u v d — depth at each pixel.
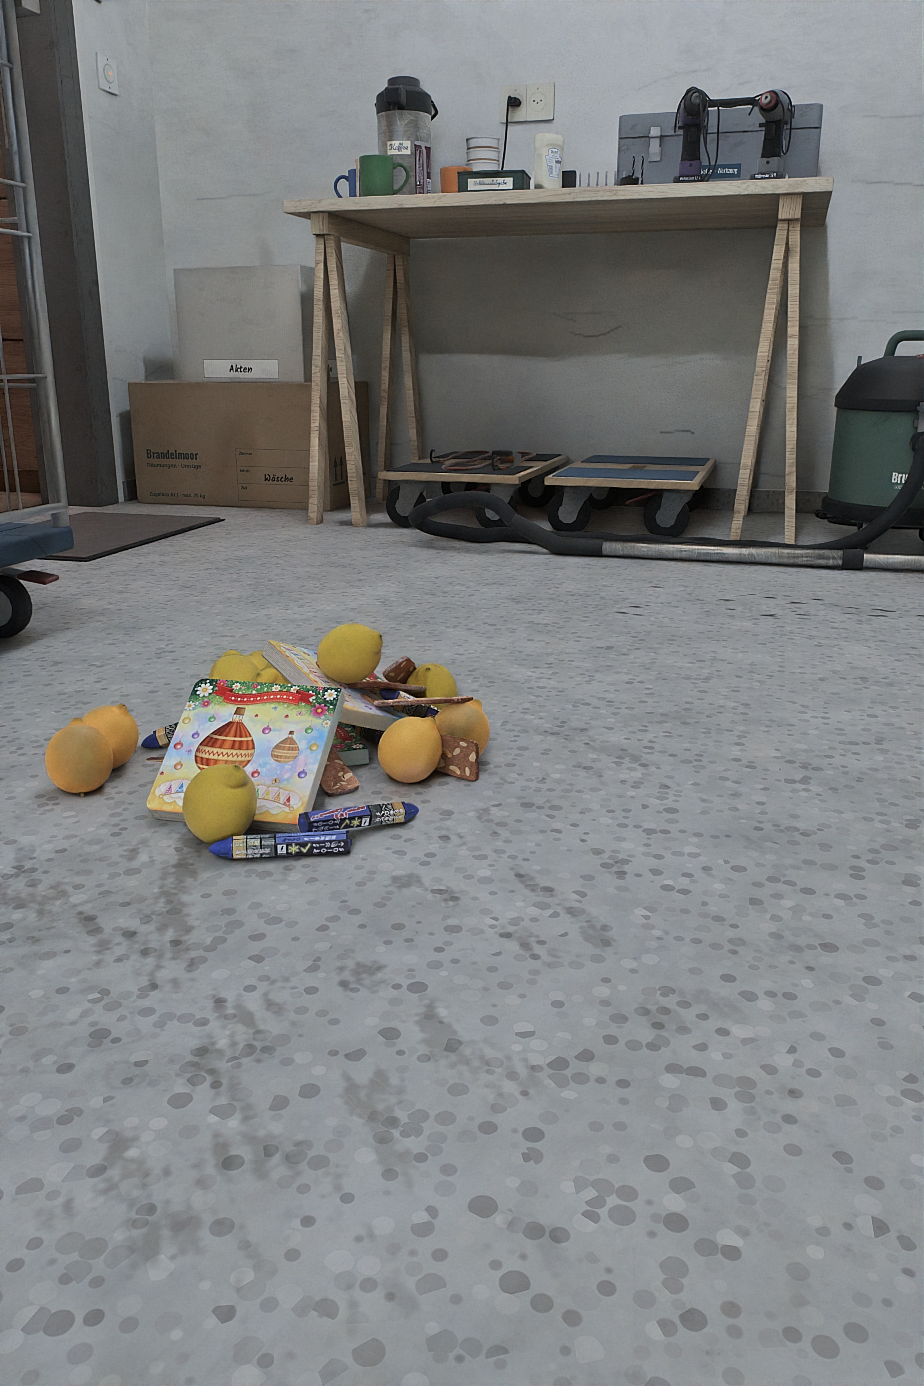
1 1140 0.575
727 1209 0.529
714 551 2.185
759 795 1.031
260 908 0.818
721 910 0.816
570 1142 0.574
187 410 2.970
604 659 1.496
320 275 2.513
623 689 1.360
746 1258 0.500
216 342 2.942
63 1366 0.446
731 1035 0.665
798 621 1.713
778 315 2.797
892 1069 0.634
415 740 1.029
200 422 2.970
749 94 2.672
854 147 2.641
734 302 2.818
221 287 2.892
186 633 1.634
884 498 2.244
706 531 2.604
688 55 2.686
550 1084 0.620
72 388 2.925
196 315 2.940
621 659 1.496
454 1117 0.593
